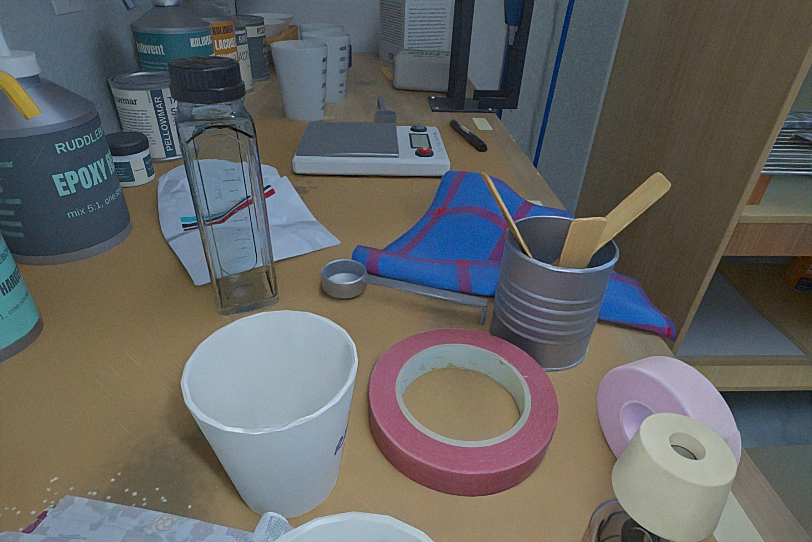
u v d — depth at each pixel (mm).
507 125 1588
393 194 574
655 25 1264
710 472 134
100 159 422
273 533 177
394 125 706
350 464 268
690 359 1373
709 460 138
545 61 1484
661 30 1237
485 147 710
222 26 780
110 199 439
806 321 1578
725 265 1860
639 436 145
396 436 261
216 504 246
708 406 228
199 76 280
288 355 260
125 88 581
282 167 634
